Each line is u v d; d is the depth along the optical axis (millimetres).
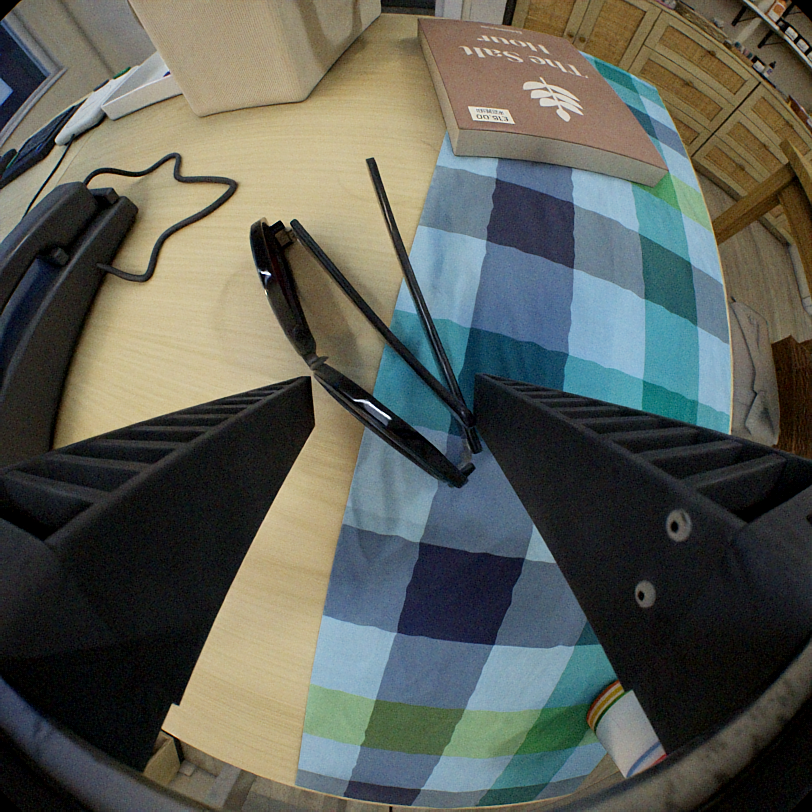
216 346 137
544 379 134
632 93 166
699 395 134
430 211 142
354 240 142
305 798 703
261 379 135
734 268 975
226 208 145
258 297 139
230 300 139
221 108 151
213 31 80
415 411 133
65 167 161
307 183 146
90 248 117
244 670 120
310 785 107
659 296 139
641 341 136
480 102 127
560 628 122
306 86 145
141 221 146
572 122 127
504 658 121
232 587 125
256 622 123
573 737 112
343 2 114
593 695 116
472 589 125
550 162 145
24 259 77
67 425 132
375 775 110
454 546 127
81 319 131
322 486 131
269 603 124
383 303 139
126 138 159
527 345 135
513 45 139
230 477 51
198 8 58
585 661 120
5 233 156
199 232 144
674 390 134
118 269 134
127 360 136
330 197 145
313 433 133
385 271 140
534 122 126
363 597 125
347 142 150
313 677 119
